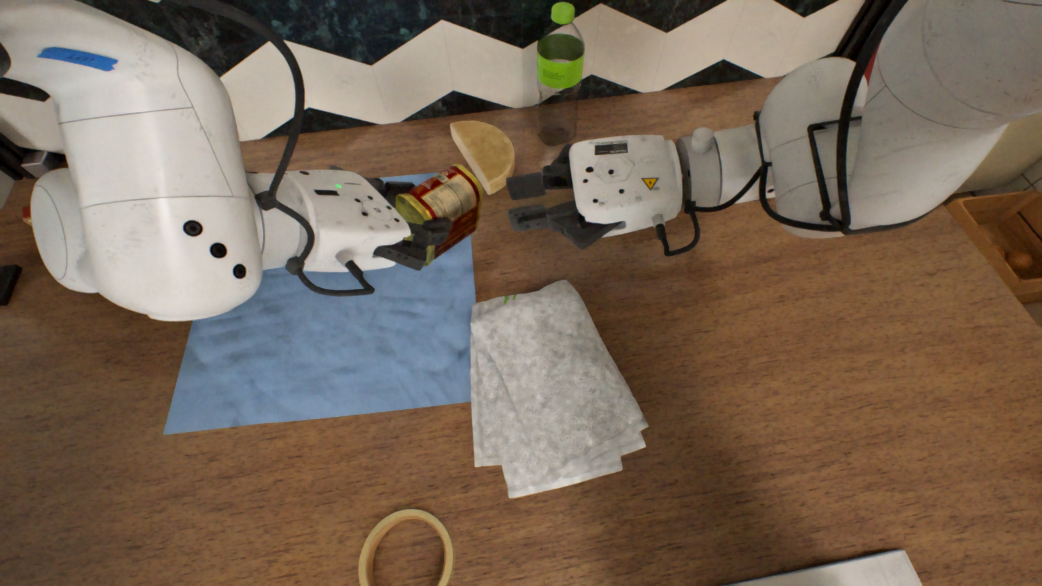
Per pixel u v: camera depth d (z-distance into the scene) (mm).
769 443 520
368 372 563
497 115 784
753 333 586
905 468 507
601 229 464
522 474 492
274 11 601
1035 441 520
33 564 467
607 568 462
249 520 485
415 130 768
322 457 516
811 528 479
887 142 271
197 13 588
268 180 352
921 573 459
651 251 648
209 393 551
